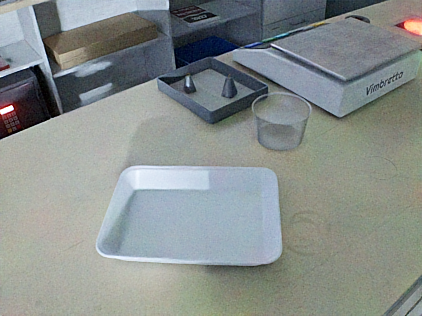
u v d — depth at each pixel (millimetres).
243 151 663
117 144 694
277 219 496
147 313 440
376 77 722
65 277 481
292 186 592
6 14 1882
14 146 706
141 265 492
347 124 711
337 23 871
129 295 459
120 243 515
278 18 2560
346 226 526
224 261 449
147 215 553
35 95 1861
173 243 512
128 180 581
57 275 483
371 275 463
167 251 502
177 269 486
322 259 486
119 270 487
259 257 489
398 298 435
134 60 2505
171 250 503
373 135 682
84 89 2392
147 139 701
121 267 491
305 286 458
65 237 532
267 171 568
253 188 577
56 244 523
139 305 448
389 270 466
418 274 458
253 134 699
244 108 759
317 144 669
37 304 450
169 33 2140
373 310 426
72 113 784
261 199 567
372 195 568
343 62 713
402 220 527
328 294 447
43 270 490
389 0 1287
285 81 793
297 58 743
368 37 805
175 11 2426
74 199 590
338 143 668
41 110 1921
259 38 2578
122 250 506
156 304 448
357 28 846
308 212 549
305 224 533
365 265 475
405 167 612
